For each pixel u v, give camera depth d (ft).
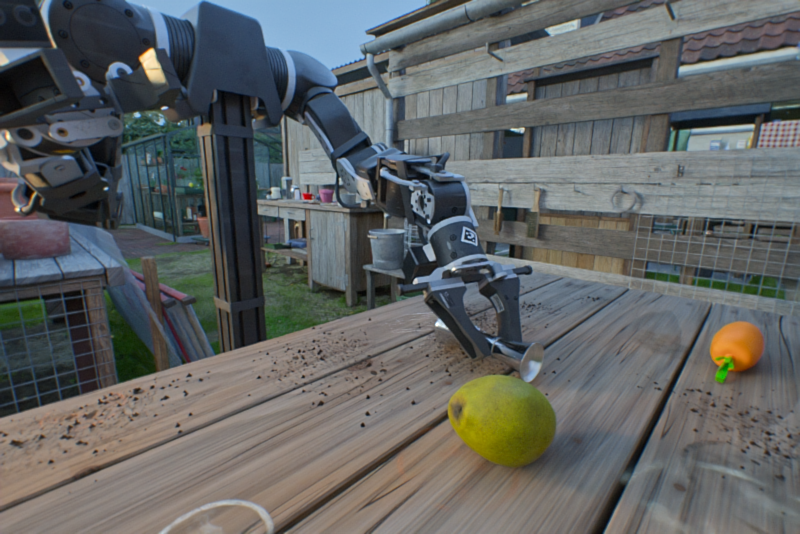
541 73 10.273
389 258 8.726
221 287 2.093
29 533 0.671
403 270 1.684
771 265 4.790
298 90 2.108
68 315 4.399
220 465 0.840
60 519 0.700
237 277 2.084
